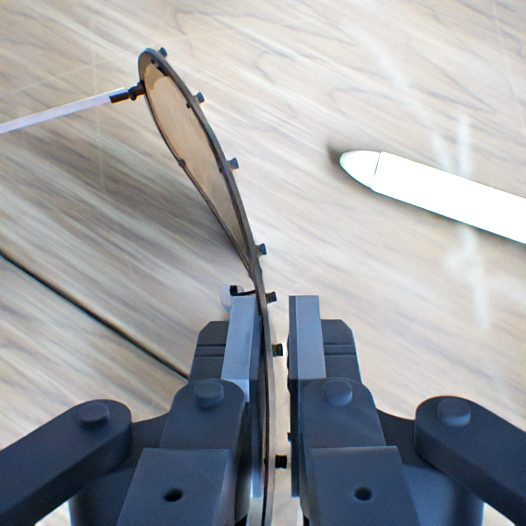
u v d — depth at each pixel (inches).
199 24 10.75
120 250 9.38
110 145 9.99
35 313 9.08
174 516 3.49
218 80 10.35
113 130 10.08
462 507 4.43
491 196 9.01
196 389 4.78
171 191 9.69
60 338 8.94
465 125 9.95
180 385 8.68
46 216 9.60
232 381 5.09
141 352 8.87
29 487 4.04
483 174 9.65
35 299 9.15
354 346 5.80
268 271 9.21
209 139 6.65
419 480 4.45
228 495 3.94
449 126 9.95
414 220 9.42
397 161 9.23
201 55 10.53
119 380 8.72
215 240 9.39
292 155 9.84
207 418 4.59
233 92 10.27
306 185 9.66
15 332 8.99
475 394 8.53
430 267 9.16
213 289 9.13
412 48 10.47
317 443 4.32
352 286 9.09
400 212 9.47
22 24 10.84
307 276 9.16
